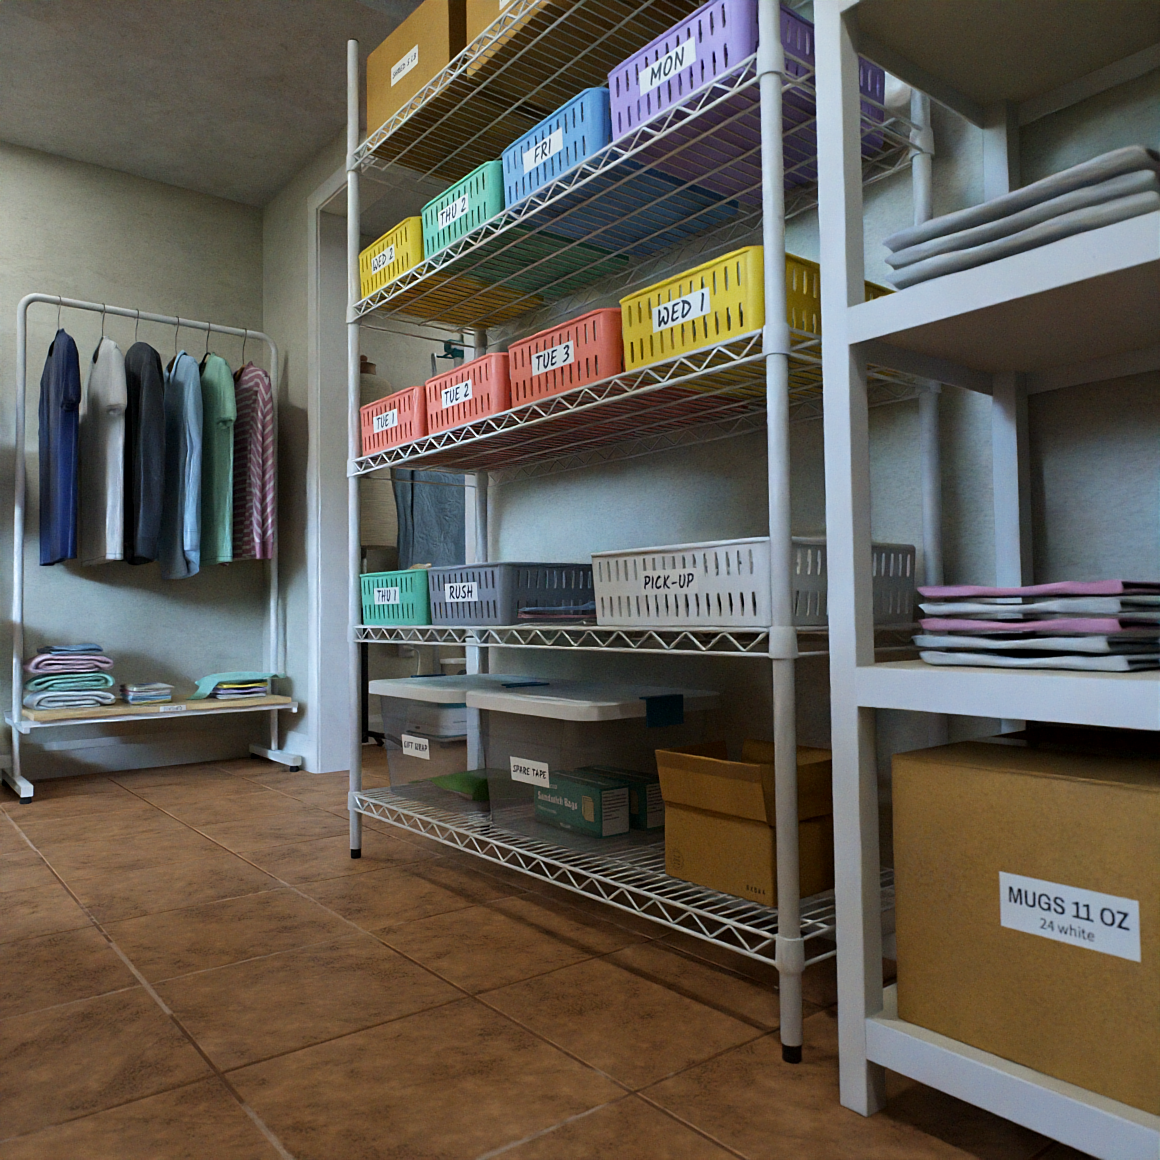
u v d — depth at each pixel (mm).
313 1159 893
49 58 2621
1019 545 1199
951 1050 886
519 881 1810
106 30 2291
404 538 3654
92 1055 1112
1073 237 804
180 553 3003
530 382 1515
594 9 1575
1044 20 1061
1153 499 1125
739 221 1613
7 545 3030
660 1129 937
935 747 1006
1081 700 793
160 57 2404
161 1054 1112
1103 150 1177
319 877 1857
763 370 1318
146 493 2844
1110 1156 769
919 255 962
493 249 1737
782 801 1082
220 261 3493
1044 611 889
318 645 3106
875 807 982
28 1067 1084
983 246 897
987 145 1241
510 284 1917
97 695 2876
